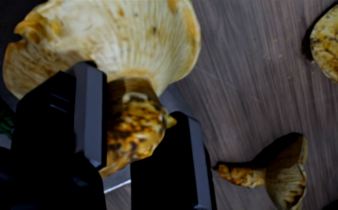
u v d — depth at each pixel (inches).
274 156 17.80
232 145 16.59
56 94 6.35
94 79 6.65
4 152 5.15
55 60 7.12
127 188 16.49
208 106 14.88
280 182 16.42
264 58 14.19
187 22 7.93
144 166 7.48
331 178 20.14
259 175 17.06
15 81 7.63
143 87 7.21
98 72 6.78
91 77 6.64
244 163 17.53
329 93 16.22
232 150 16.78
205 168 7.11
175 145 7.29
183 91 14.13
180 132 7.35
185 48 8.09
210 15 12.54
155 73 7.45
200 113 14.99
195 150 7.19
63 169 5.50
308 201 20.90
